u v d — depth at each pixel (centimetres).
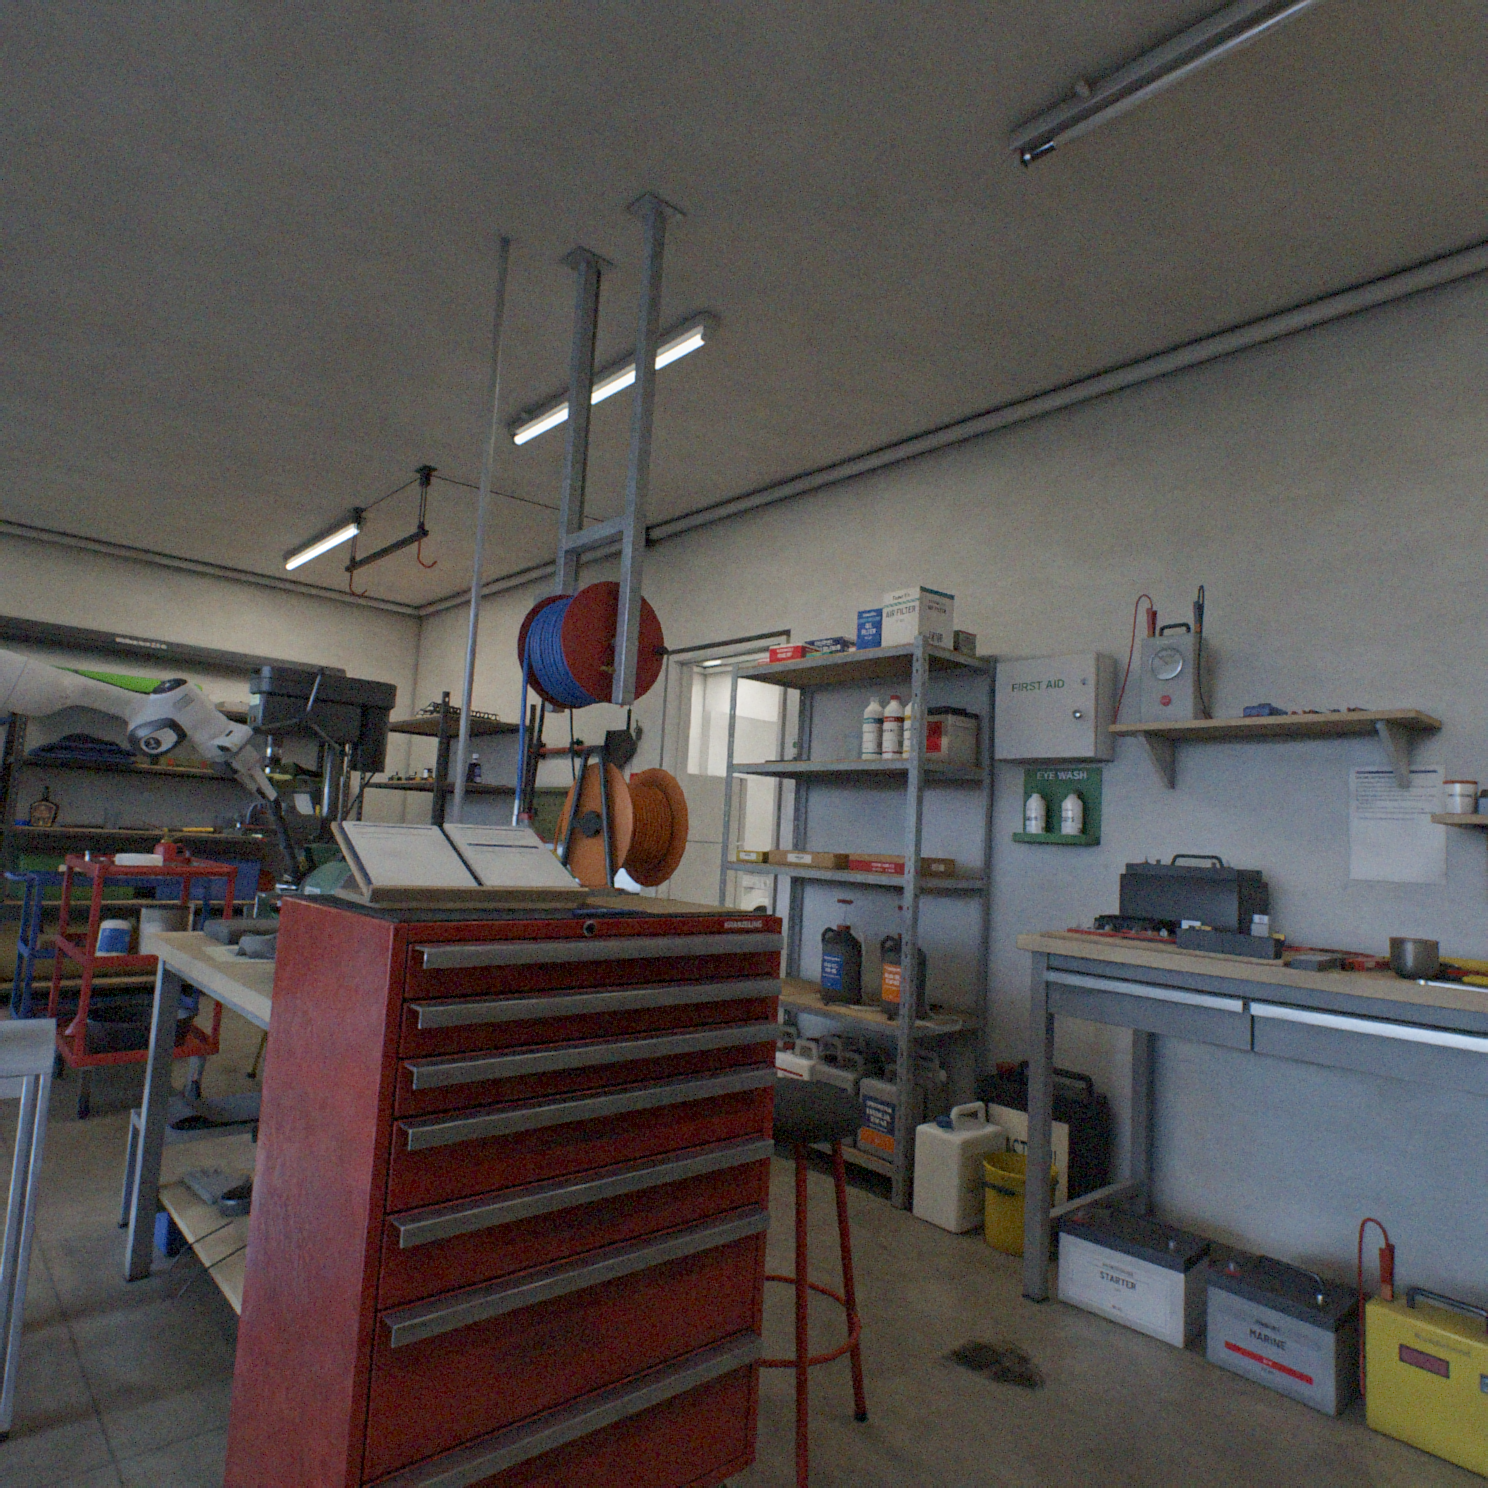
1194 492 292.8
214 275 286.7
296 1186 129.4
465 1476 115.2
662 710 484.0
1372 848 247.9
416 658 719.3
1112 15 181.4
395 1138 114.3
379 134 223.8
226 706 585.0
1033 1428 185.8
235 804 633.2
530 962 123.4
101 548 583.4
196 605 621.6
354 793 685.3
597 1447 131.5
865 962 369.4
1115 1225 239.4
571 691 240.4
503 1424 122.4
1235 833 273.6
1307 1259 249.4
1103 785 304.8
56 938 386.3
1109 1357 213.8
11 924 519.9
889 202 237.6
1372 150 211.7
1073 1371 207.2
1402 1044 187.7
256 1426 131.2
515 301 291.8
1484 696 234.0
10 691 187.1
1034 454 336.6
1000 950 326.1
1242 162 217.5
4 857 505.1
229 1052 440.1
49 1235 245.0
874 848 371.9
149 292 298.2
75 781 575.0
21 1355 191.5
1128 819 297.5
